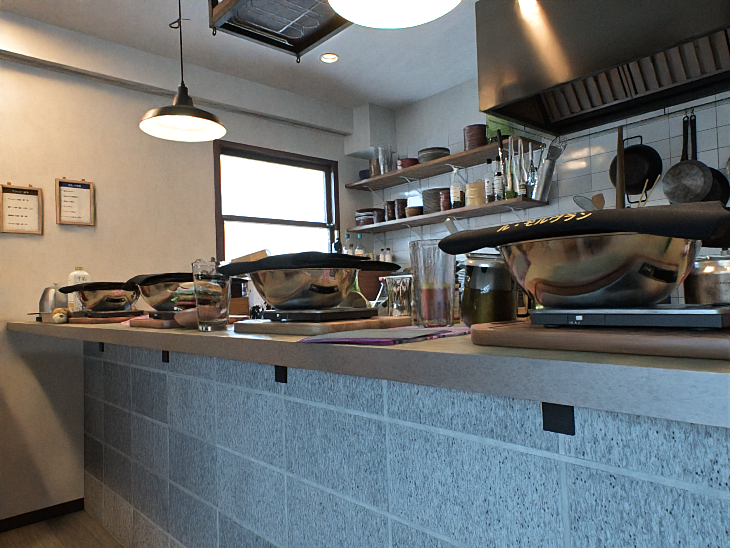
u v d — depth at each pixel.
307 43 2.319
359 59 3.247
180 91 2.014
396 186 4.143
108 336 1.486
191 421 1.867
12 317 2.675
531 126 2.919
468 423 0.976
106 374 2.577
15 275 2.692
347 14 1.278
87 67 2.855
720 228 0.514
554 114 3.010
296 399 1.388
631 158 2.748
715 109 2.563
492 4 2.586
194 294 1.279
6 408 2.642
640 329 0.566
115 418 2.477
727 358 0.459
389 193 4.201
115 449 2.474
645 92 2.670
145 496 2.188
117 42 2.954
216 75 3.348
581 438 0.818
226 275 1.136
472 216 3.552
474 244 0.626
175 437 1.968
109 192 3.004
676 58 2.508
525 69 2.452
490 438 0.940
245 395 1.586
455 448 0.998
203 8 2.636
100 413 2.645
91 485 2.748
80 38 2.841
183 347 1.115
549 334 0.579
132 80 3.005
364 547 1.190
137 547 2.250
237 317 1.476
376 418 1.160
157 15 2.690
